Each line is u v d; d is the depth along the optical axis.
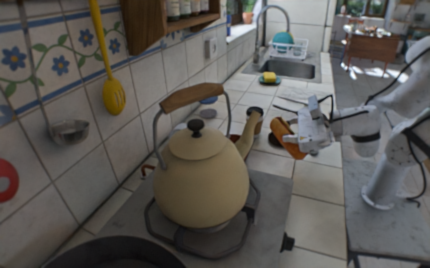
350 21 5.033
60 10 0.382
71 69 0.433
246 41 1.597
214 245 0.392
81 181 0.506
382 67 4.614
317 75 1.392
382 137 2.365
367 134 0.567
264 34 2.183
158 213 0.452
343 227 0.504
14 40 0.322
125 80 0.589
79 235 0.499
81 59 0.450
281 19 1.951
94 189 0.548
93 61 0.480
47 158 0.415
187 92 0.315
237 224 0.428
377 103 0.587
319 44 1.934
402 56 4.792
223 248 0.386
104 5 0.473
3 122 0.330
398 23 4.790
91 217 0.546
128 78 0.598
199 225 0.355
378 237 0.631
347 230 0.664
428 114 0.484
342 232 0.493
